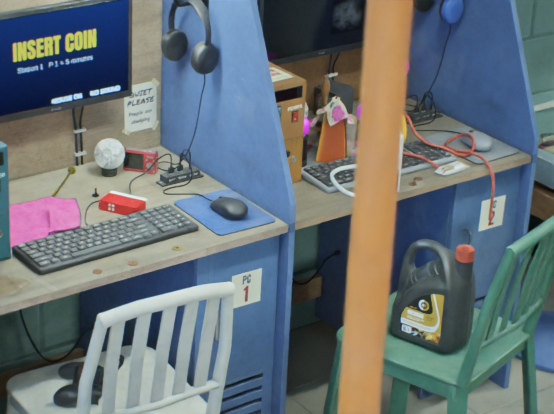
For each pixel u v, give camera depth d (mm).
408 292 3823
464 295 3773
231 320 3360
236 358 3856
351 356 724
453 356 3824
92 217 3741
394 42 657
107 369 3246
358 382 728
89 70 3829
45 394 3579
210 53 3798
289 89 3849
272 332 3901
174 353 3844
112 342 3205
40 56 3728
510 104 4245
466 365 3670
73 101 3836
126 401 3329
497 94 4278
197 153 4023
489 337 3683
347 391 733
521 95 4202
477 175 4114
